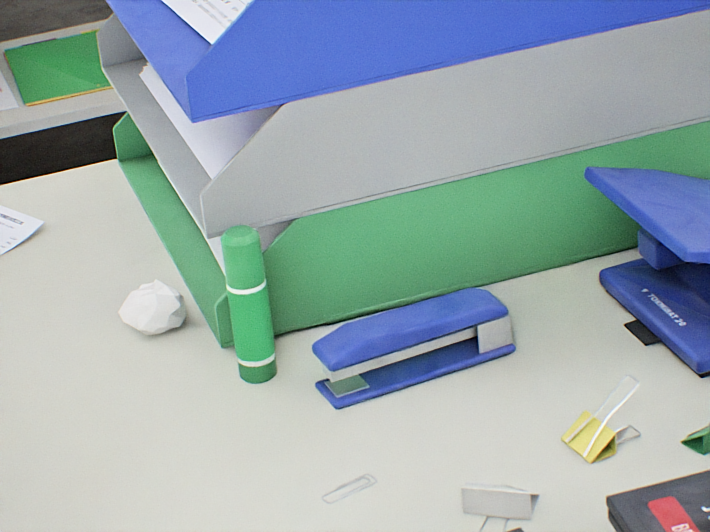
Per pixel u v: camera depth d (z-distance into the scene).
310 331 1.083
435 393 1.017
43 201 1.255
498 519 0.918
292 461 0.975
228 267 1.011
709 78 1.092
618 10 1.055
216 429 1.007
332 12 1.001
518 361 1.036
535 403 1.000
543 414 0.991
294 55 1.005
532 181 1.084
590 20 1.052
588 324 1.062
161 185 1.243
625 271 1.080
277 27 0.995
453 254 1.088
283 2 0.990
